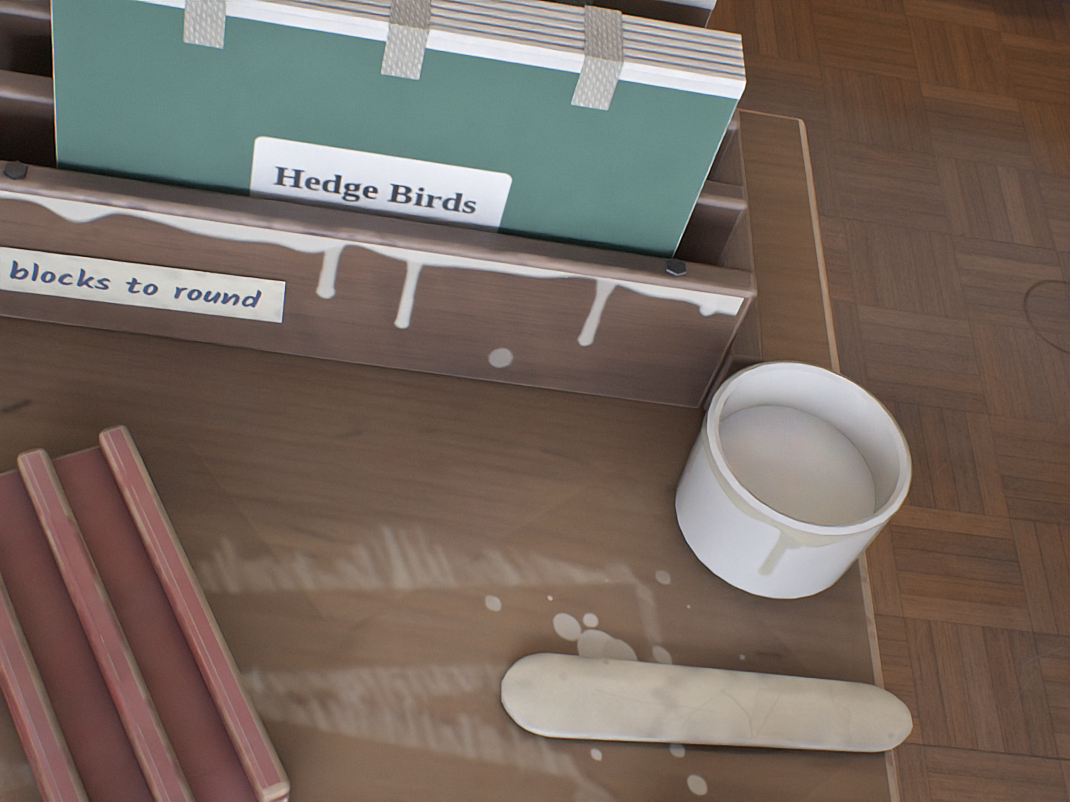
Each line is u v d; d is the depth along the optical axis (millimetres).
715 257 601
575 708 517
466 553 549
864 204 1778
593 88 500
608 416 598
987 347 1682
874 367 1633
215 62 494
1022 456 1600
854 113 1870
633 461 587
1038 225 1815
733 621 554
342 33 484
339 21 480
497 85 500
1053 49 2024
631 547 564
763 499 551
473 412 586
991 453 1594
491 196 538
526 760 507
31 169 521
